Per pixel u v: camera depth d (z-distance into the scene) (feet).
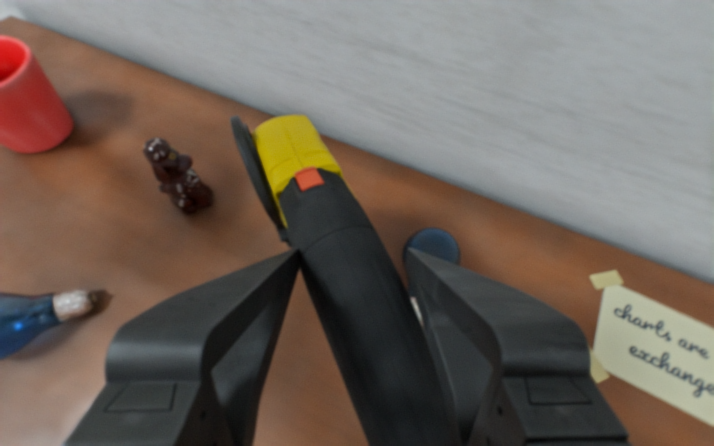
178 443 0.196
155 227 1.245
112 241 1.208
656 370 1.094
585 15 0.813
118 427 0.198
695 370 1.101
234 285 0.317
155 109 1.534
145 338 0.226
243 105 1.578
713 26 0.734
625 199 1.180
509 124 1.135
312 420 0.972
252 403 0.323
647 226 1.233
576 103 0.988
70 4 1.607
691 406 1.047
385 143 1.463
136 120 1.495
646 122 0.949
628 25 0.794
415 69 1.118
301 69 1.326
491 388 0.246
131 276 1.149
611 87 0.915
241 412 0.314
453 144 1.307
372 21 1.048
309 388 1.013
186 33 1.435
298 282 1.172
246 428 0.312
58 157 1.374
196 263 1.185
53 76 1.601
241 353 0.350
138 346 0.223
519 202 1.409
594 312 1.180
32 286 1.114
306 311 1.125
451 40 0.993
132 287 1.131
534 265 1.256
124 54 1.750
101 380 0.992
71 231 1.218
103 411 0.206
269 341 0.364
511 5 0.860
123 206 1.280
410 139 1.382
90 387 0.981
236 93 1.619
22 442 0.909
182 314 0.253
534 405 0.214
